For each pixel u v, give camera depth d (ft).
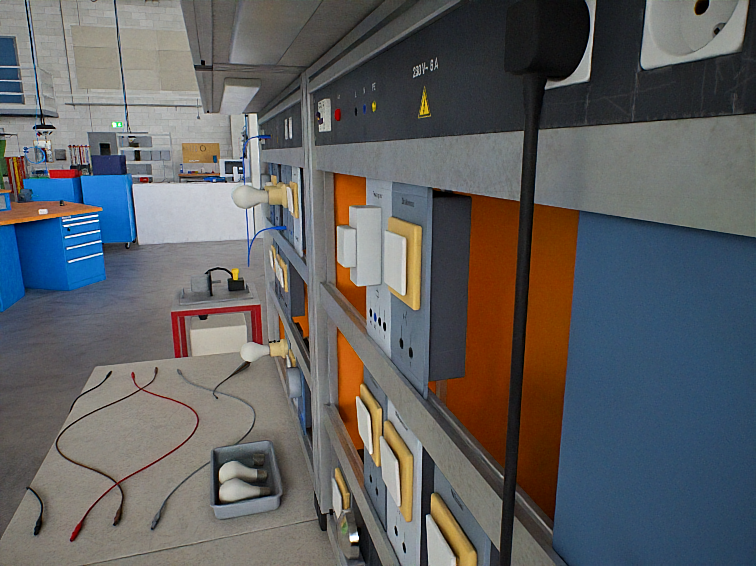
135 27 54.321
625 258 0.796
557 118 0.879
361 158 2.080
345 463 2.788
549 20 0.789
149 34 54.706
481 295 2.987
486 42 1.084
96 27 53.267
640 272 0.770
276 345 5.276
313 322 3.276
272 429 4.835
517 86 0.986
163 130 57.086
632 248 0.781
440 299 1.628
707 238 0.660
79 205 21.624
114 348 13.764
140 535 3.501
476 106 1.143
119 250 27.775
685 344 0.703
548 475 2.471
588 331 0.889
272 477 4.084
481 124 1.127
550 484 2.460
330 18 1.866
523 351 0.949
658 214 0.700
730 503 0.655
